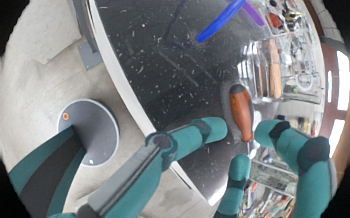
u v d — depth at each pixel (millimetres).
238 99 103
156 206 1182
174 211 1334
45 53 417
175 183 1291
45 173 155
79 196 704
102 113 680
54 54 545
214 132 82
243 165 80
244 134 121
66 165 324
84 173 780
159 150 53
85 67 761
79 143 578
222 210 59
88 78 796
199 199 1557
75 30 537
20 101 323
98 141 670
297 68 1956
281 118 1529
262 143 63
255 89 149
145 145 55
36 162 133
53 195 128
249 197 966
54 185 169
